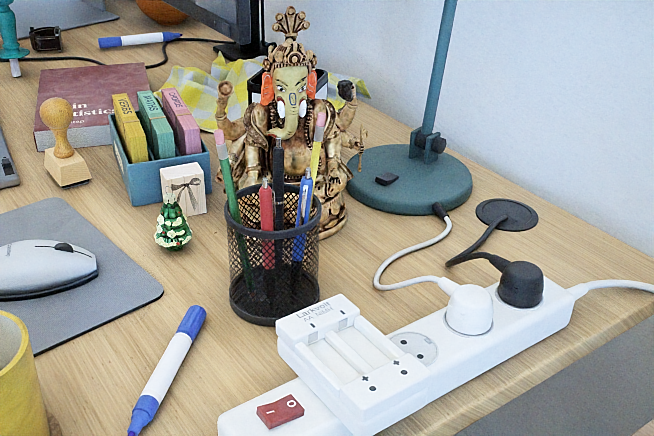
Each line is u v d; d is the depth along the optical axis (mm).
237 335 609
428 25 959
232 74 1018
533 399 1004
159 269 687
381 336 512
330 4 1125
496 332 566
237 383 562
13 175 811
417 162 841
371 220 771
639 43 718
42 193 804
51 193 804
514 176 910
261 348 596
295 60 651
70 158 812
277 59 652
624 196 785
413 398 478
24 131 938
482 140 938
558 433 982
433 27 952
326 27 1152
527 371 581
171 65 1159
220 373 571
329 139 713
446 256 717
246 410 490
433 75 801
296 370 512
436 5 935
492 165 937
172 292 657
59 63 1155
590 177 815
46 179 831
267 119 683
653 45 707
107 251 704
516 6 830
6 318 476
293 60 650
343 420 473
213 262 699
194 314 606
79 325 610
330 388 476
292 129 672
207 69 1147
